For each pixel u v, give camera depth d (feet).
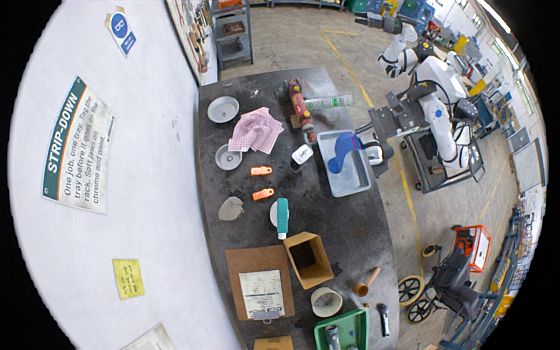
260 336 1.515
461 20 6.565
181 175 1.901
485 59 8.857
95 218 0.513
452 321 2.668
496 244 3.938
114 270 0.510
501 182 5.863
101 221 0.556
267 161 2.299
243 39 6.818
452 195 5.293
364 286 1.743
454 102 1.435
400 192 5.272
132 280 0.617
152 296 0.725
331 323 1.467
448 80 1.365
